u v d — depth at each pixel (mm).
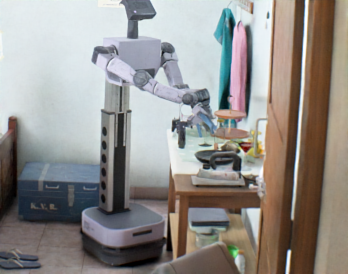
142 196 5686
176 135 4497
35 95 5632
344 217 1913
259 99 4356
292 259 2088
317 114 2008
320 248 2003
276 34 2772
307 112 2013
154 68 4449
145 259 4535
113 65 4222
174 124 4566
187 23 5564
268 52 4107
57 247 4681
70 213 5099
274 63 2809
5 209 5238
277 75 2646
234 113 4530
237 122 5277
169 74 4409
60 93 5628
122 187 4652
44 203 5095
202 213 4447
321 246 1994
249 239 4465
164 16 5562
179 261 2521
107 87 4590
